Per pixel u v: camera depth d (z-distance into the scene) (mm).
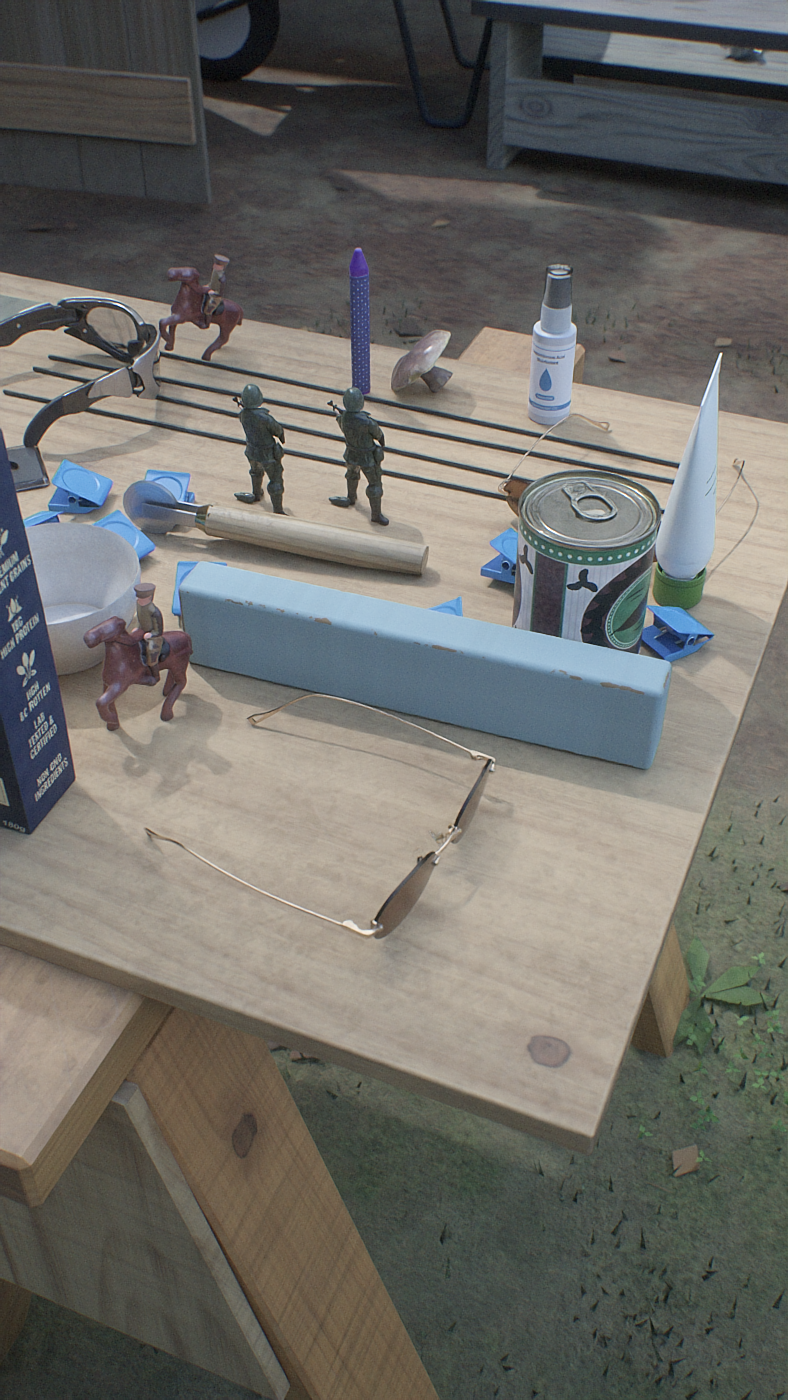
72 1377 1165
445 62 3818
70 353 1099
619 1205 1280
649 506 753
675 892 677
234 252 2876
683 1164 1309
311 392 1051
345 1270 841
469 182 3160
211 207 3055
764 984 1468
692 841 702
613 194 3104
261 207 3055
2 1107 606
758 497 940
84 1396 1154
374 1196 1288
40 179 3086
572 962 645
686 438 998
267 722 770
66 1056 626
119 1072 649
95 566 839
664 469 967
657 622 827
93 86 2899
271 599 764
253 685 794
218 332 1126
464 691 747
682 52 3298
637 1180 1299
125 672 734
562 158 3271
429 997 630
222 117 3491
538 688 728
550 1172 1305
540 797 726
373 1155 1319
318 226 2975
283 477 961
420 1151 1322
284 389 1054
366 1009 625
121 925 662
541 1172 1302
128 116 2921
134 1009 649
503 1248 1249
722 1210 1276
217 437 998
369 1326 867
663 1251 1247
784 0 2984
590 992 632
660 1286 1223
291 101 3580
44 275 2794
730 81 3161
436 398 1043
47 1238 790
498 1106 590
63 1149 615
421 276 2785
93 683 796
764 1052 1388
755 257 2849
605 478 773
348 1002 628
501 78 3090
